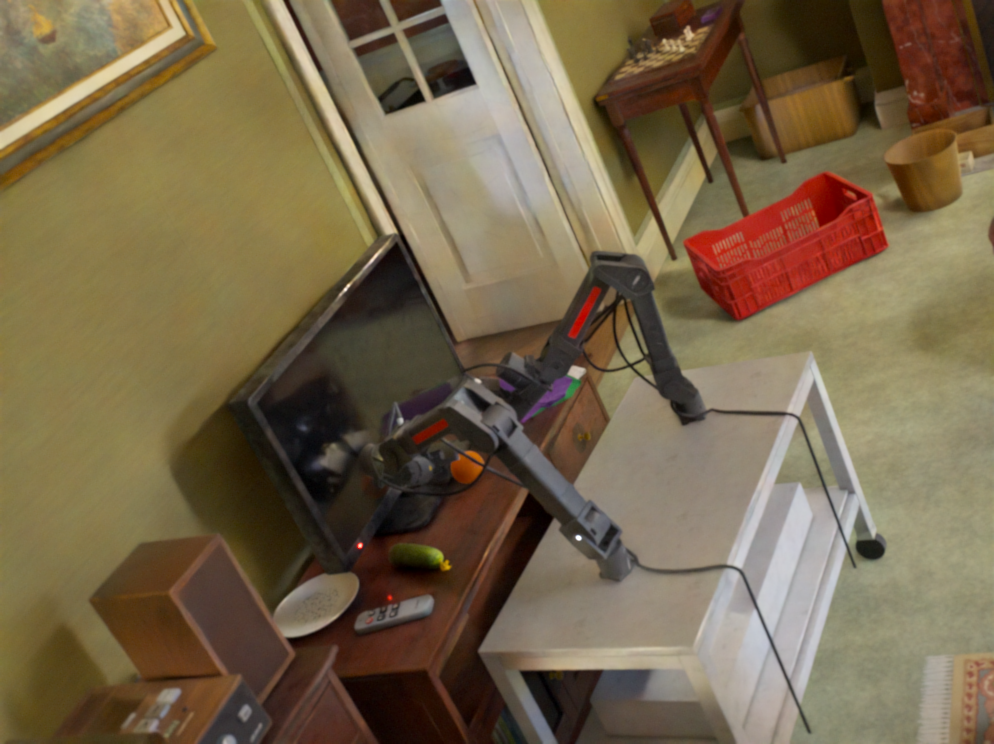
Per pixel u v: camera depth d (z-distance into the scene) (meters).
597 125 4.791
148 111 2.666
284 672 2.122
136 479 2.449
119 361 2.466
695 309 4.577
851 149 5.280
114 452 2.413
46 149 2.351
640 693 2.441
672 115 5.556
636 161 4.858
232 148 2.885
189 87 2.794
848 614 2.868
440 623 2.384
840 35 5.589
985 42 5.024
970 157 4.609
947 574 2.846
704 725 2.389
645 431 2.773
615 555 2.317
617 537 2.339
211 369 2.690
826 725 2.610
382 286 2.873
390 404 2.815
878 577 2.933
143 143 2.636
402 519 2.764
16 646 2.145
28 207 2.340
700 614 2.157
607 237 4.765
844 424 3.537
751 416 2.643
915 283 4.064
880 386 3.628
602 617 2.263
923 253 4.218
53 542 2.251
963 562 2.858
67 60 2.466
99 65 2.539
